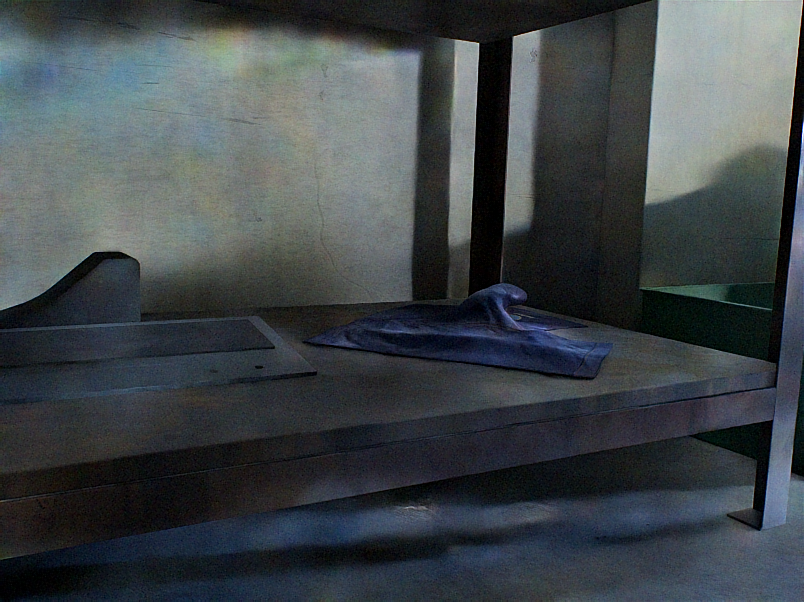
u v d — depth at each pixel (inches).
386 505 38.91
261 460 24.20
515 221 61.76
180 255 49.20
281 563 32.54
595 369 34.84
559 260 64.55
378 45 53.88
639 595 30.85
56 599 29.18
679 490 42.19
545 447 29.74
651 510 39.35
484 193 57.85
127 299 40.38
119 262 39.93
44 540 21.21
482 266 58.68
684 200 64.11
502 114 56.57
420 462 26.98
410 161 56.37
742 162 66.96
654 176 62.05
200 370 31.17
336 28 52.20
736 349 48.10
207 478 23.25
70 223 45.79
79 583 30.40
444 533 35.92
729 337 48.49
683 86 62.25
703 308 50.07
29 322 38.25
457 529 36.39
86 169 45.81
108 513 21.95
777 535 36.85
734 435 48.65
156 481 22.51
